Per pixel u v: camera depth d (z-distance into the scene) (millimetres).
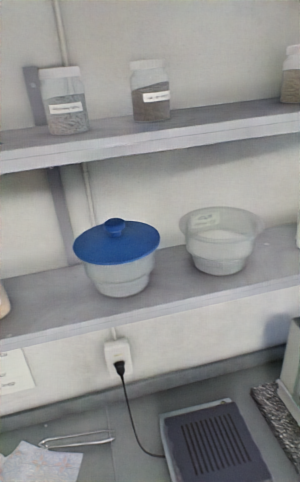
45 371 913
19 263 742
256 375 1059
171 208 766
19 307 632
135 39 591
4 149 426
